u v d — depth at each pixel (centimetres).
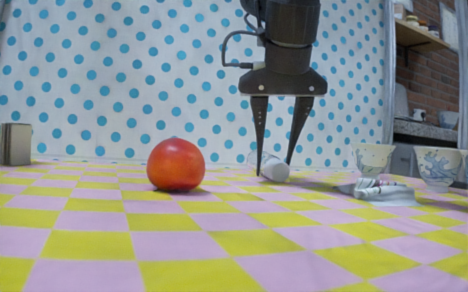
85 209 20.8
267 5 33.1
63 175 34.2
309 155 66.6
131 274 11.8
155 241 16.2
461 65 50.7
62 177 32.8
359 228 21.6
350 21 68.9
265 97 39.2
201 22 56.2
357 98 70.6
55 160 48.4
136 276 11.7
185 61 55.7
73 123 49.3
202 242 16.8
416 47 173.7
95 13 49.1
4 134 36.6
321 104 66.9
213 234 18.5
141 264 13.0
